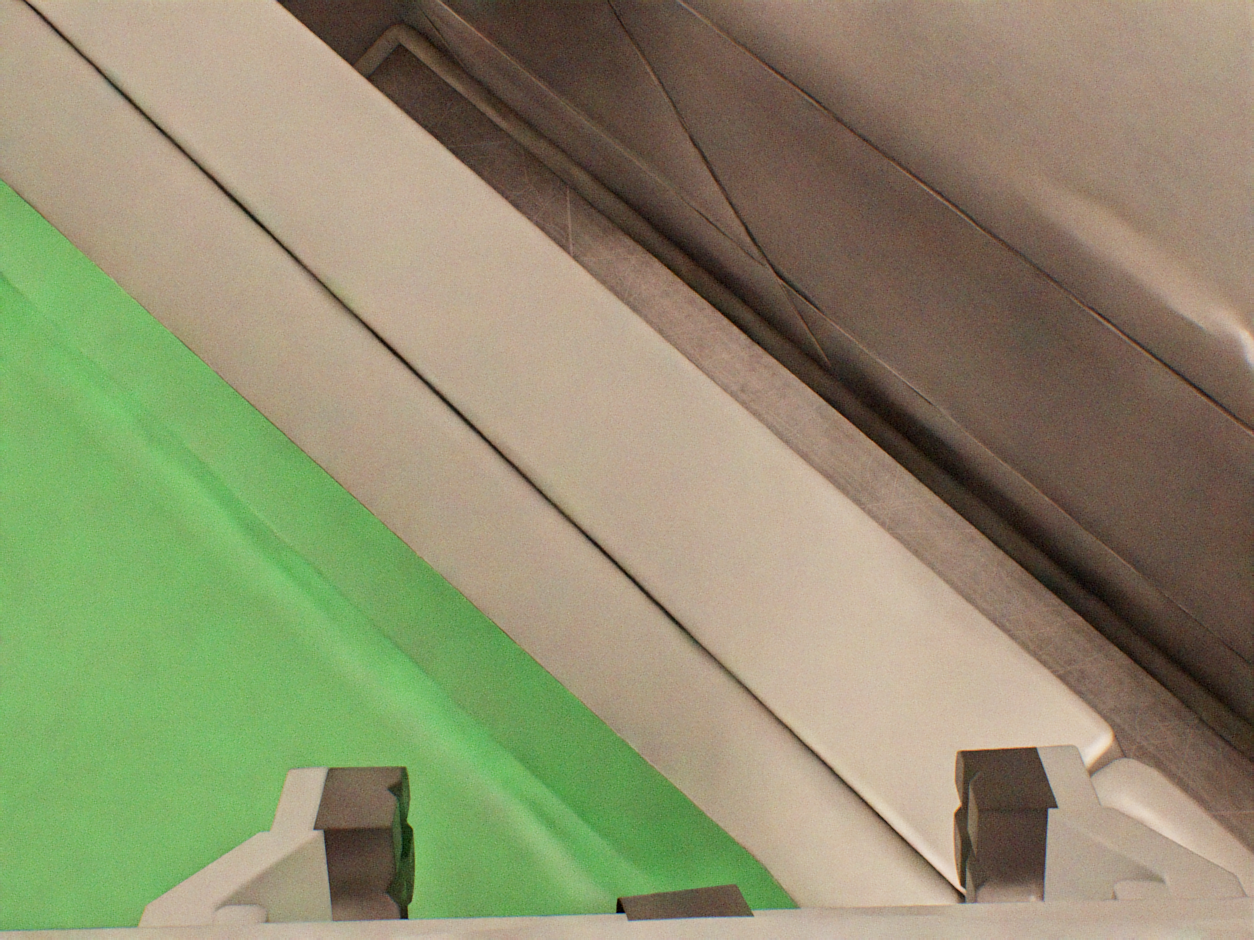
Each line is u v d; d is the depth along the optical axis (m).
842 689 0.291
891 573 0.294
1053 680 0.282
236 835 0.311
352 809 0.249
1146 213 0.312
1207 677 0.619
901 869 0.281
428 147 0.342
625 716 0.300
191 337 0.345
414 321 0.332
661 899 0.212
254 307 0.343
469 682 0.271
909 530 0.685
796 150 0.463
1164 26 0.250
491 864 0.296
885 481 0.693
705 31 0.437
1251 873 0.267
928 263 0.453
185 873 0.311
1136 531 0.520
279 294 0.342
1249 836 0.621
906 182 0.410
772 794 0.289
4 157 0.371
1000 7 0.288
